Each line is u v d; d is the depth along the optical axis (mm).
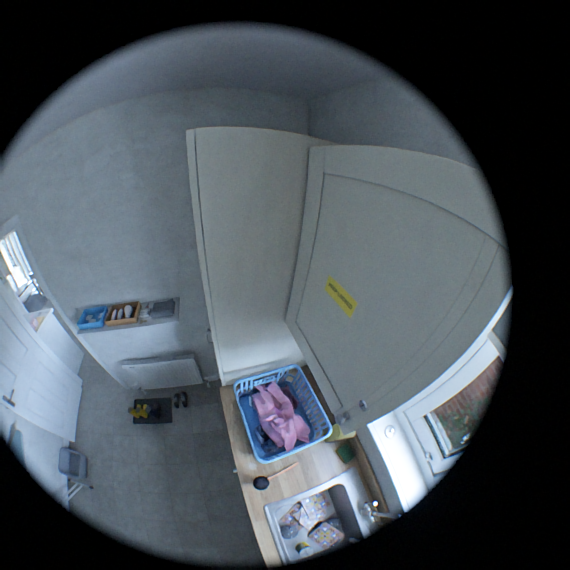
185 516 729
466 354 248
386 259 235
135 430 1364
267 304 649
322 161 315
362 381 311
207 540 538
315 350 510
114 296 1010
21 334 873
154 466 1098
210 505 848
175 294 1115
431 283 157
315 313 492
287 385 946
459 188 77
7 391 514
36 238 615
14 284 3299
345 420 358
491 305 65
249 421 817
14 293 1890
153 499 818
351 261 322
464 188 70
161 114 499
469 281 96
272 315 692
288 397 873
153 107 464
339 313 385
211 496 923
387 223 216
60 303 913
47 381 1066
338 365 399
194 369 1538
